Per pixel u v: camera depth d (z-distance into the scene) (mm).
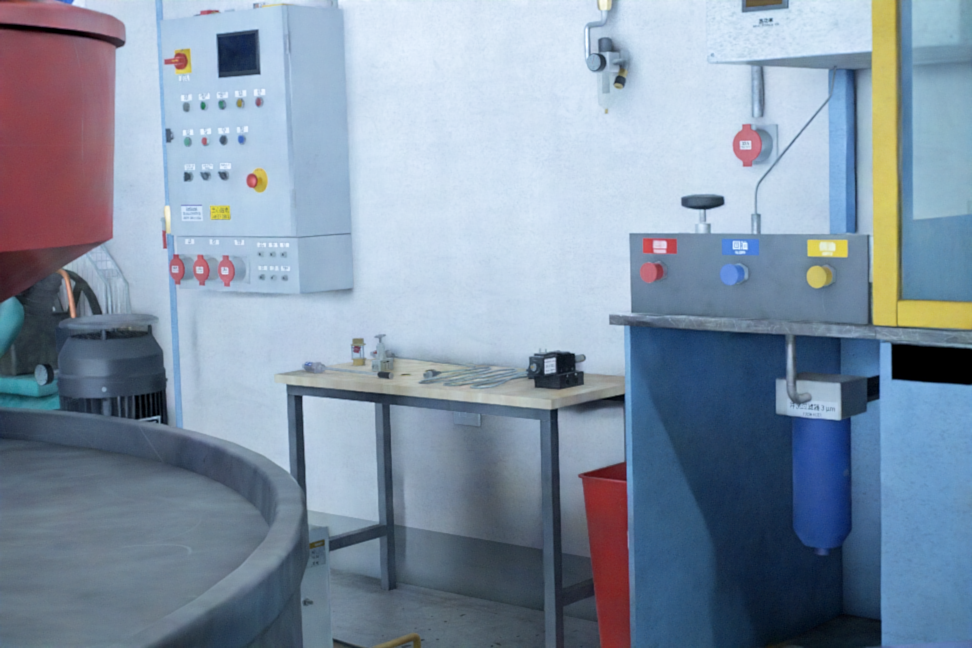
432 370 3989
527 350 4025
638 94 3738
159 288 4949
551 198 3932
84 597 424
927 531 2478
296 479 4043
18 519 523
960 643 323
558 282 3942
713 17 2987
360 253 4373
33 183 566
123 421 645
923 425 2466
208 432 4861
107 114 619
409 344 4286
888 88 2423
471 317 4135
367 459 4430
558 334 3957
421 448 4293
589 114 3834
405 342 4295
